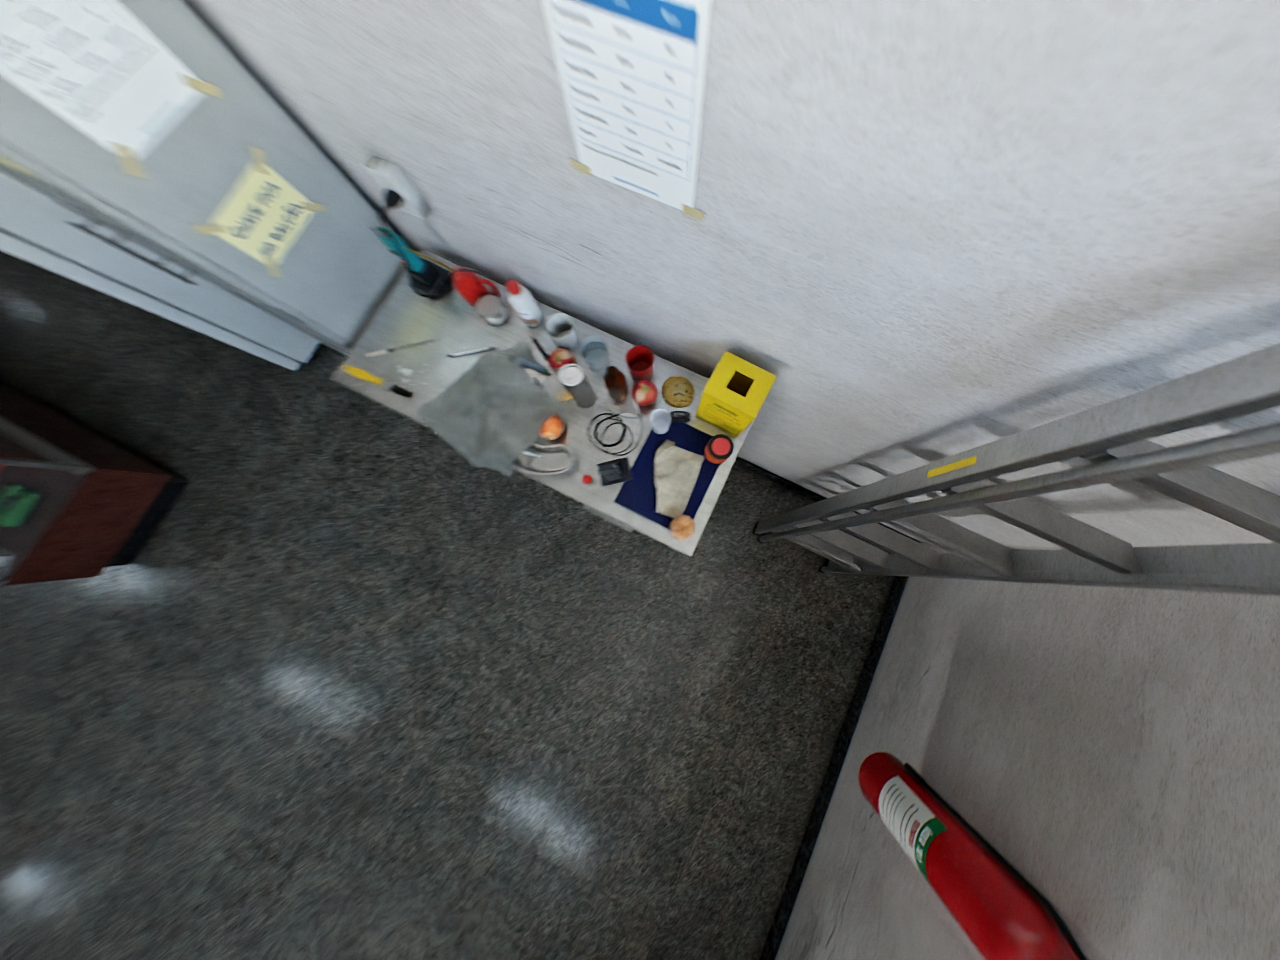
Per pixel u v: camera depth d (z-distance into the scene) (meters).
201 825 1.583
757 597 1.765
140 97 0.629
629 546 1.805
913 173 0.398
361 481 1.855
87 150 0.606
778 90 0.384
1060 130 0.320
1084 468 0.473
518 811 1.599
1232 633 0.752
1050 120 0.317
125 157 0.641
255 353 1.708
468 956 1.506
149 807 1.594
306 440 1.891
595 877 1.557
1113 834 0.780
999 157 0.354
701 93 0.418
